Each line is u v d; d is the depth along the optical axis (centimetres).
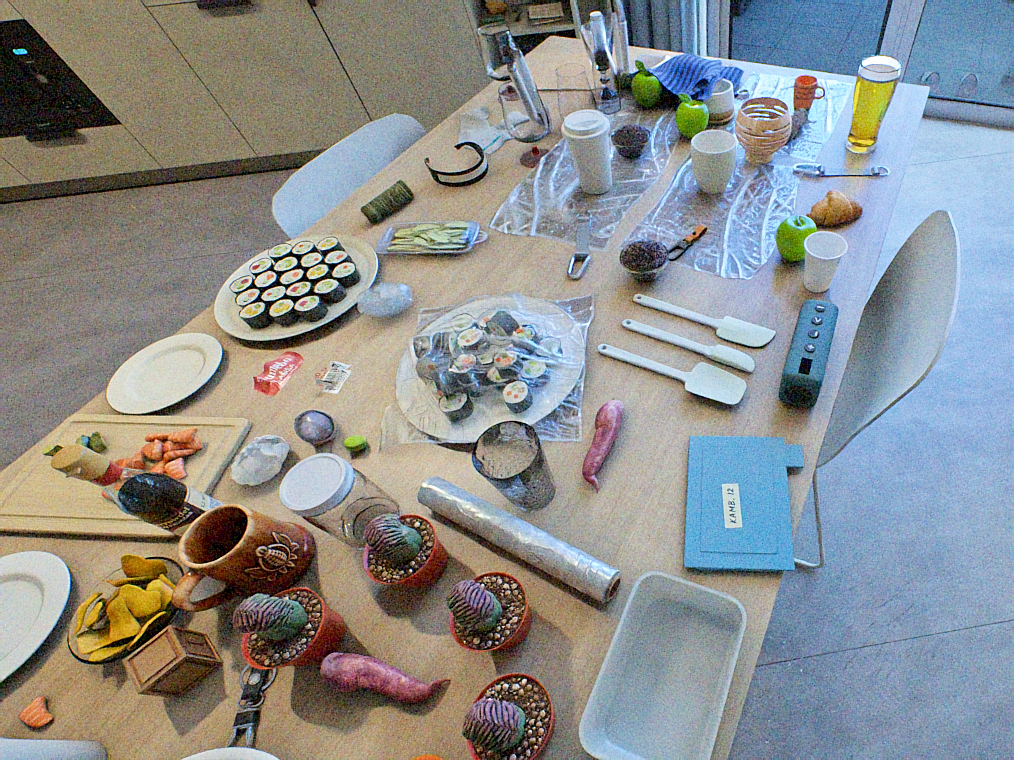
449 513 65.2
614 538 66.0
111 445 75.8
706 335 84.9
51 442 76.6
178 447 73.3
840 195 97.0
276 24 209.3
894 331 101.6
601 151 100.9
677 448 73.1
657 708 55.2
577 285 92.9
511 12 235.4
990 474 151.8
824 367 72.4
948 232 90.5
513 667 58.0
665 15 246.6
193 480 71.9
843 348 82.2
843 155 112.9
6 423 177.2
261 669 58.3
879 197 103.9
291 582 63.5
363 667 56.0
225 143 241.9
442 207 108.0
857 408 105.4
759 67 138.0
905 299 100.7
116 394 80.9
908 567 137.6
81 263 225.3
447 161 118.0
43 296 213.9
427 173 115.5
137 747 55.1
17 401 182.6
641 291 91.4
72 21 199.1
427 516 68.8
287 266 94.1
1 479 74.7
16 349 197.2
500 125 125.6
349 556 66.1
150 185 257.6
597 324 87.3
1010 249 206.4
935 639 127.5
